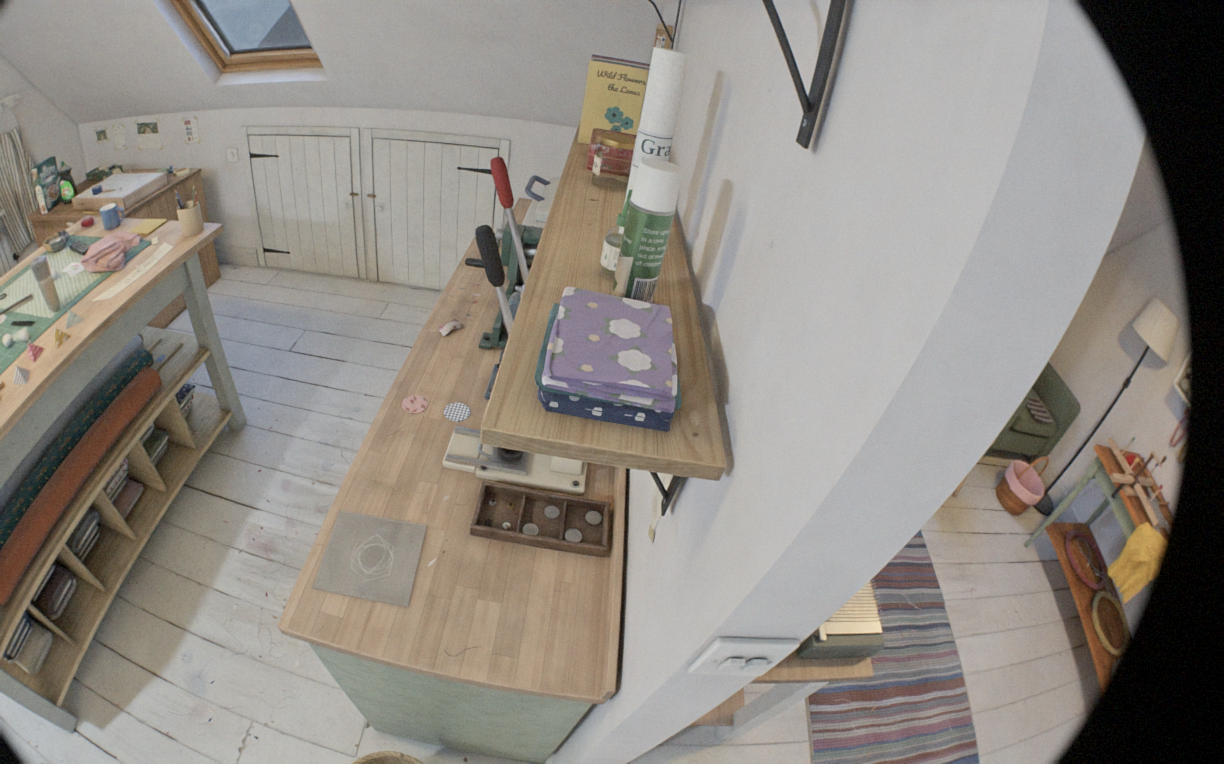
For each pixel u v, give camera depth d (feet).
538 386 1.526
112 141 8.811
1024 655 4.726
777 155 1.469
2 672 2.333
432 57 6.839
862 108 0.928
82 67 6.486
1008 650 4.853
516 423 1.525
